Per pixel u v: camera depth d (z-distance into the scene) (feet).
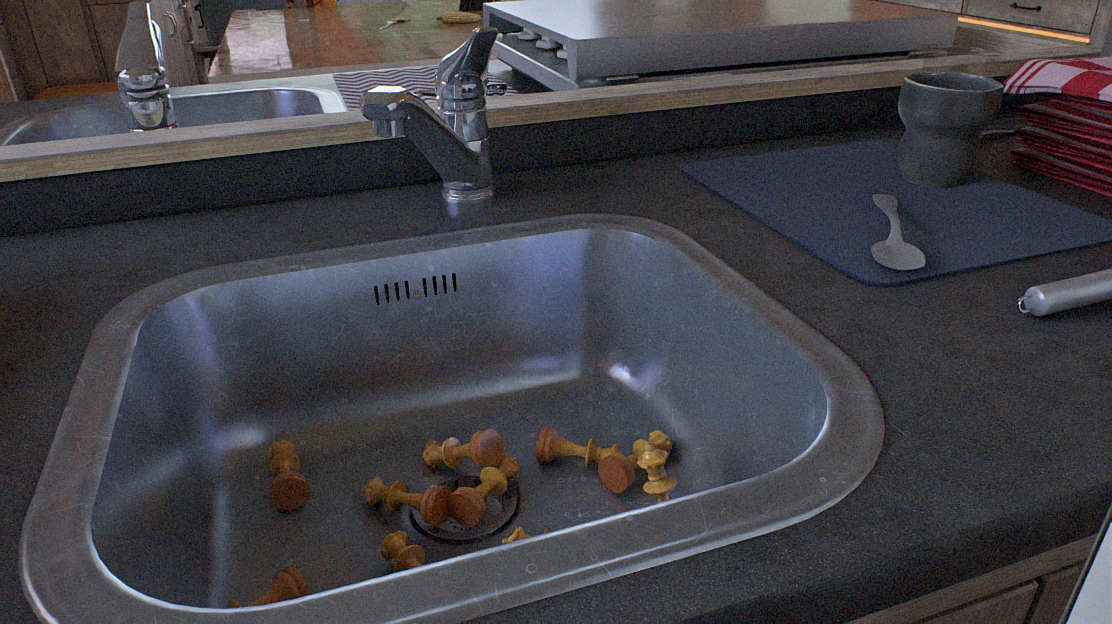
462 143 2.220
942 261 1.967
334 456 2.100
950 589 1.267
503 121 2.621
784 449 1.650
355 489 1.984
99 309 1.833
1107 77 2.333
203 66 16.974
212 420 2.004
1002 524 1.177
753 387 1.748
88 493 1.238
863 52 3.580
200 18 20.445
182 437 1.843
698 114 2.870
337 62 8.803
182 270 2.024
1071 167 2.509
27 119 3.552
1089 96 2.344
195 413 1.944
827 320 1.723
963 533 1.150
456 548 1.798
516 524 1.864
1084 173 2.451
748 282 1.882
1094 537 1.362
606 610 1.028
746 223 2.247
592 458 2.011
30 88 10.149
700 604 1.034
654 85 2.867
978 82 2.462
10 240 2.237
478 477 2.024
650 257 2.165
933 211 2.282
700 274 1.938
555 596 1.050
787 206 2.337
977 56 3.315
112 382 1.529
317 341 2.084
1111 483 1.238
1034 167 2.624
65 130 3.695
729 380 1.843
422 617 1.012
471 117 2.326
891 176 2.574
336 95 3.844
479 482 2.028
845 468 1.266
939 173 2.425
